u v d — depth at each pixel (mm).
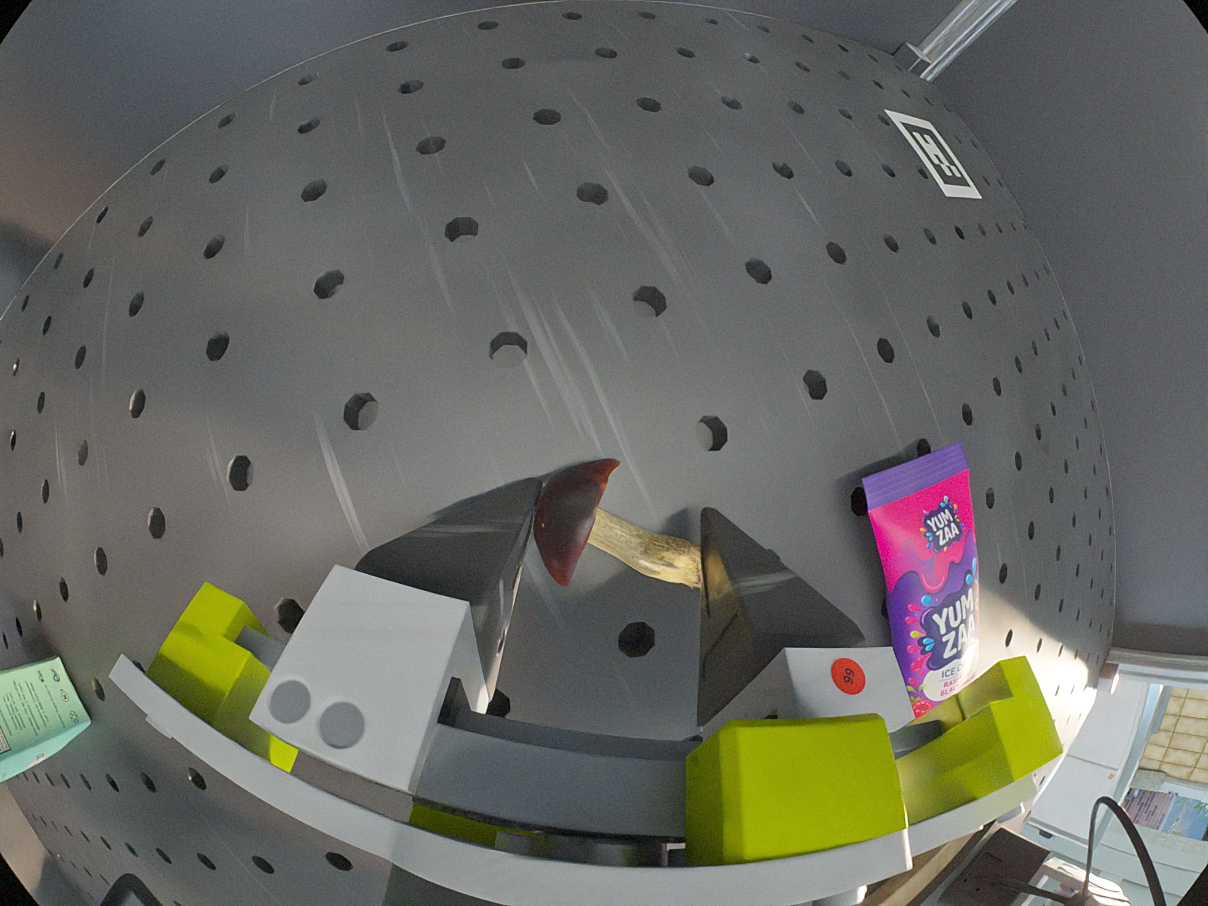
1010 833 114
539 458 124
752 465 137
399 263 122
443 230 127
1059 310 232
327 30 112
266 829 82
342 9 104
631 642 134
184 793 73
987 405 174
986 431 171
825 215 163
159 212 100
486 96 138
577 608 120
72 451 80
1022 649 166
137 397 97
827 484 143
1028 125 182
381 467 114
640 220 142
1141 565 190
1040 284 226
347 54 128
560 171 138
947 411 164
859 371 153
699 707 82
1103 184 138
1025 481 178
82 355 88
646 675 122
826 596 137
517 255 131
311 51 119
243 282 110
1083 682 197
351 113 125
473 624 61
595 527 102
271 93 117
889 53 237
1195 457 114
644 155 147
